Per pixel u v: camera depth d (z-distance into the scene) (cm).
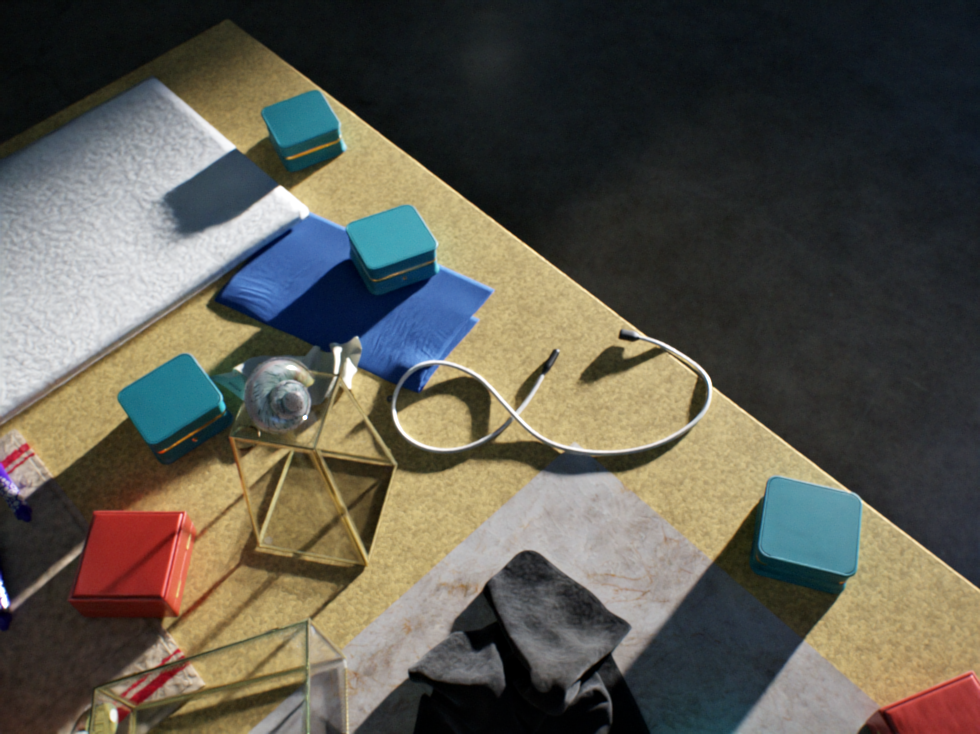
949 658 94.3
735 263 241.2
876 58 283.5
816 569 95.2
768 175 258.2
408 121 278.5
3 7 322.4
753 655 95.4
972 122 265.7
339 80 290.9
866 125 267.3
